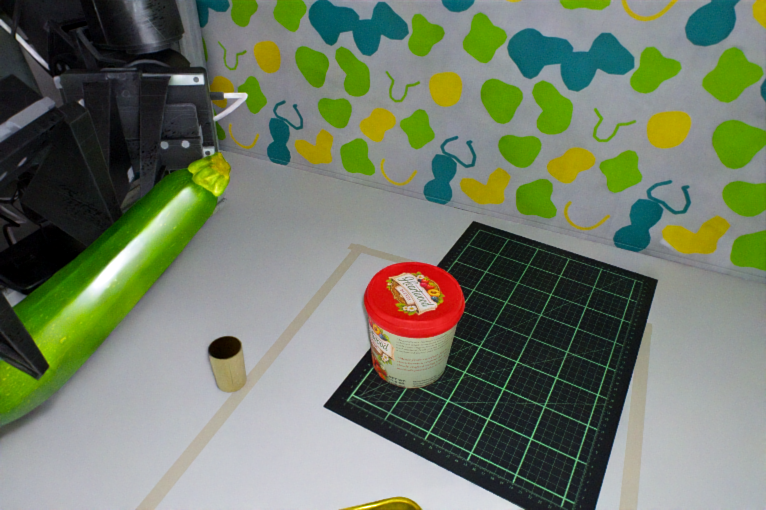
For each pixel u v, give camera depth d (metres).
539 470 0.582
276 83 1.001
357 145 1.005
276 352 0.706
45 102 0.295
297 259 0.860
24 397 0.295
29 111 0.279
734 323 0.775
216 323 0.744
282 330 0.738
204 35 1.006
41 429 0.607
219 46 1.006
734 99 0.730
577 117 0.823
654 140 0.797
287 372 0.681
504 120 0.870
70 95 0.386
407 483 0.570
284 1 0.907
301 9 0.903
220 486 0.561
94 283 0.304
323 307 0.776
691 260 0.873
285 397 0.651
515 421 0.630
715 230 0.833
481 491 0.565
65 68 0.497
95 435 0.603
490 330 0.745
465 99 0.876
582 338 0.738
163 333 0.727
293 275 0.829
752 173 0.770
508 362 0.700
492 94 0.855
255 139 1.092
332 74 0.946
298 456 0.590
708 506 0.560
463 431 0.617
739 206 0.800
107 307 0.308
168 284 0.804
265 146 1.092
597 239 0.918
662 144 0.796
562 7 0.751
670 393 0.673
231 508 0.543
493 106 0.864
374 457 0.592
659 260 0.887
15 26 0.519
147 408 0.633
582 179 0.872
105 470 0.571
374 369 0.685
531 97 0.833
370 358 0.699
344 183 1.050
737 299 0.817
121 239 0.313
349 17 0.878
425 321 0.590
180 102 0.415
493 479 0.572
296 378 0.674
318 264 0.852
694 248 0.861
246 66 1.006
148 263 0.318
